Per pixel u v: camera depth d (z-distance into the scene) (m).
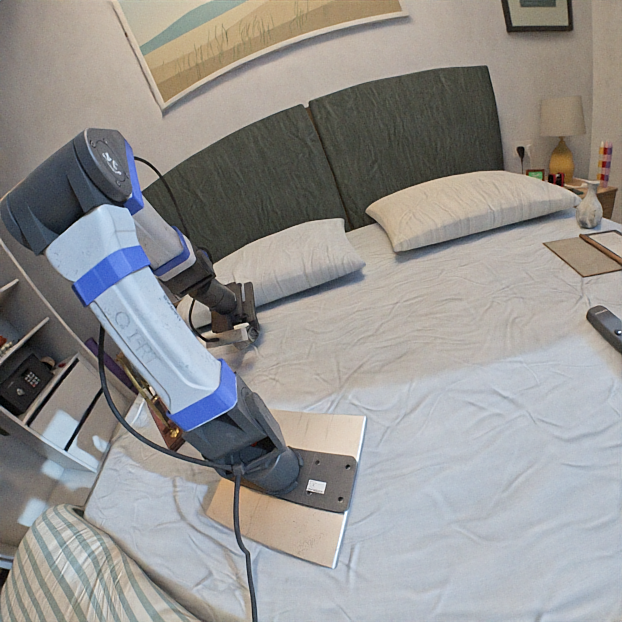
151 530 0.248
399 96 0.688
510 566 0.116
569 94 0.619
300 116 0.737
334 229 0.720
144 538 0.237
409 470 0.238
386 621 0.118
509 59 0.583
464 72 0.608
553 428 0.191
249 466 0.218
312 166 0.850
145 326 0.153
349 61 0.658
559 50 0.507
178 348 0.170
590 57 0.486
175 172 0.809
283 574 0.179
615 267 0.290
